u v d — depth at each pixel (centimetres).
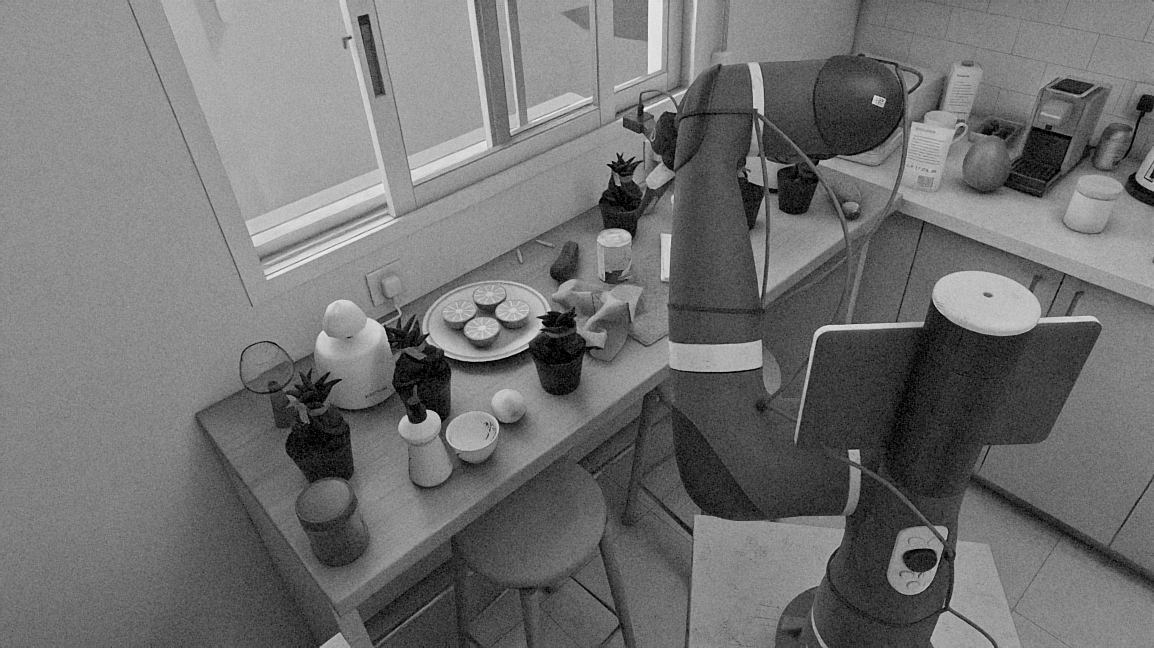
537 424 134.6
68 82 105.2
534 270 172.9
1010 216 185.5
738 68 81.3
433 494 123.3
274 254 148.5
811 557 111.9
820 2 227.1
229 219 129.1
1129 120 202.6
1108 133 196.0
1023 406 72.3
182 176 121.1
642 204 145.8
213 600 164.3
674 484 236.8
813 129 80.2
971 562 110.1
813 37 232.9
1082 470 196.5
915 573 78.7
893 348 67.8
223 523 157.1
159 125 115.5
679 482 237.3
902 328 67.1
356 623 123.5
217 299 134.5
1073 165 199.0
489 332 148.8
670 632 198.4
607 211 174.9
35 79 102.4
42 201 109.2
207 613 164.8
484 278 171.3
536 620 146.5
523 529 147.9
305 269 143.7
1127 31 194.1
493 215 172.1
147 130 114.7
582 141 181.1
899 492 73.2
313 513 107.4
